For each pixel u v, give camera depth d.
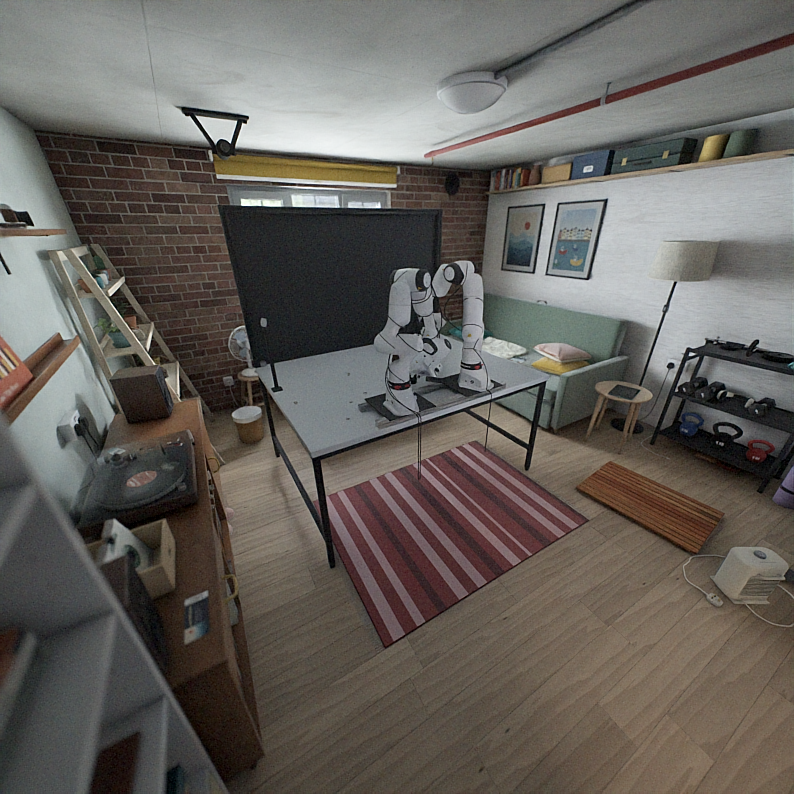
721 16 1.169
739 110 2.175
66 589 0.587
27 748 0.479
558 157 3.461
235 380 3.634
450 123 2.235
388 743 1.303
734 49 1.396
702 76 1.638
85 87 1.658
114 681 0.701
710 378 2.829
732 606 1.752
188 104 1.862
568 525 2.206
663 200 2.820
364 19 1.117
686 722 1.356
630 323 3.243
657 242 2.918
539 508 2.339
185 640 0.951
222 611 1.023
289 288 2.482
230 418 3.523
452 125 2.280
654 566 1.950
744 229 2.470
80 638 0.600
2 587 0.540
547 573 1.913
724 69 1.574
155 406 2.021
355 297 2.770
